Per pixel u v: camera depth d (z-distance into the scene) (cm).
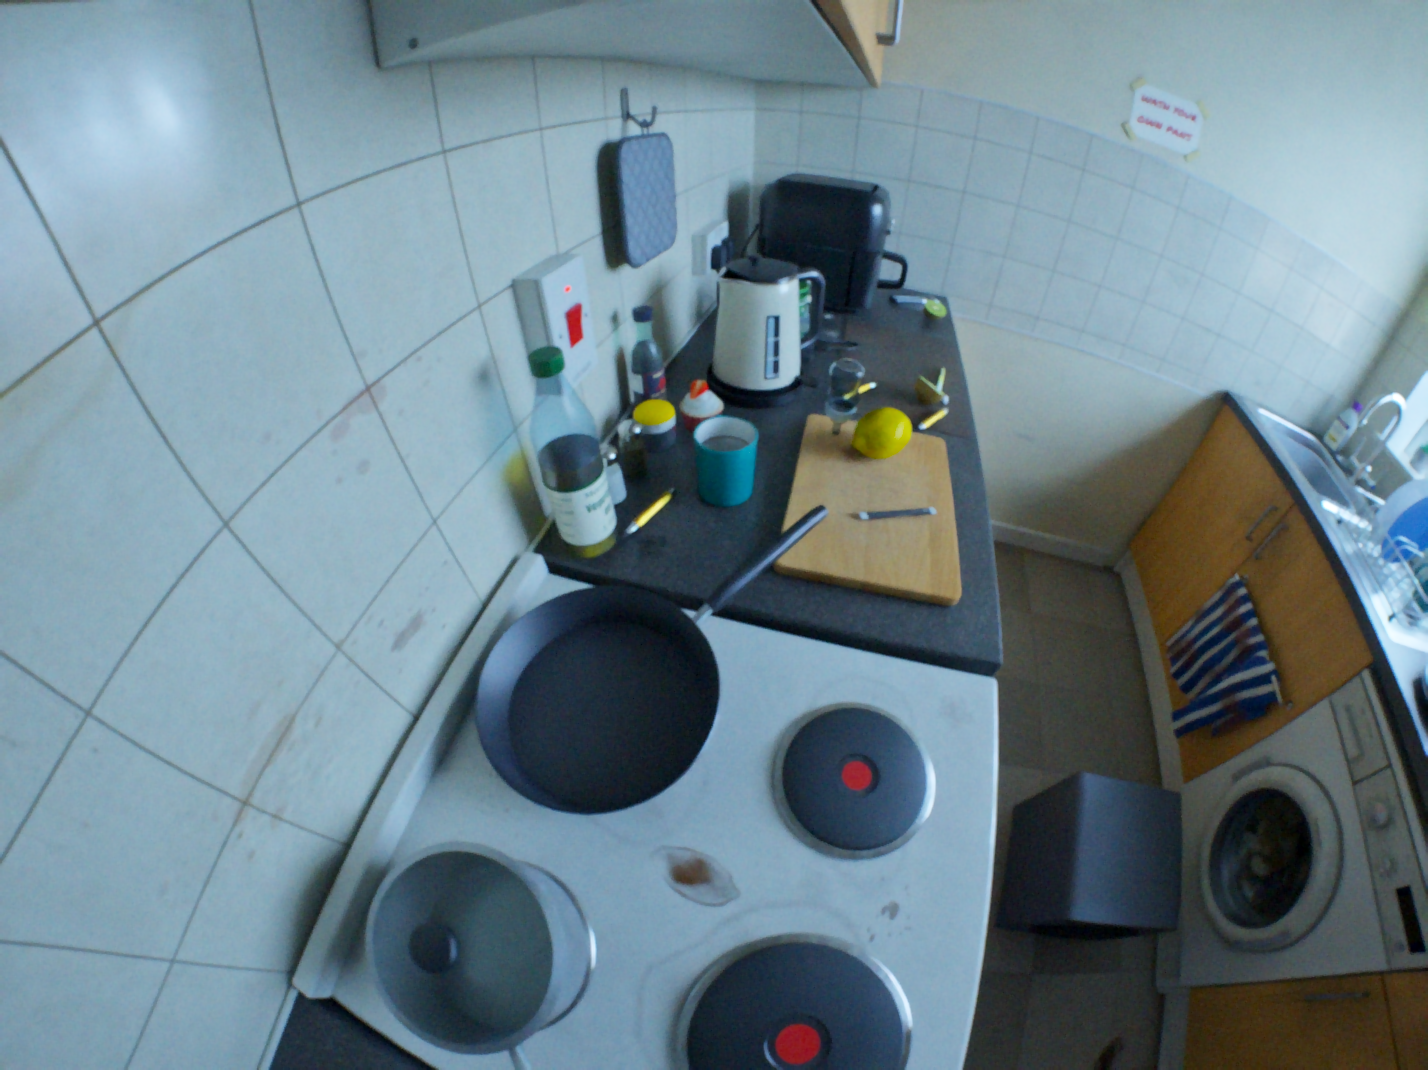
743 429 65.5
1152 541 150.6
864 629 54.9
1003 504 175.8
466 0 17.4
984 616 55.9
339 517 32.6
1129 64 63.6
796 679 52.1
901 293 126.0
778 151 111.5
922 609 56.7
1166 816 80.6
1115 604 166.2
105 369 12.6
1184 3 45.2
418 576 43.0
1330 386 89.9
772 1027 29.5
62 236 8.0
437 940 23.2
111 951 10.8
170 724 18.9
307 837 30.6
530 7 18.0
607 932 35.1
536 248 47.5
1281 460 86.2
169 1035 12.3
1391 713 43.7
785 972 32.6
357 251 27.2
